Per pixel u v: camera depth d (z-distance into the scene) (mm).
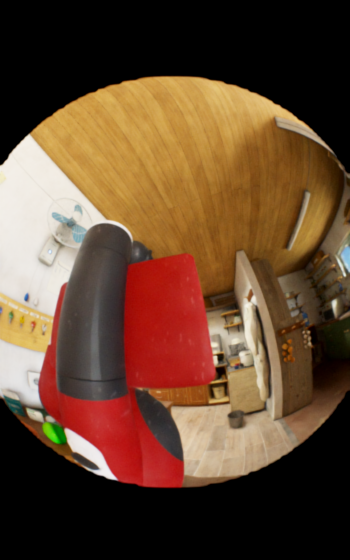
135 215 1189
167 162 763
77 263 126
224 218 1302
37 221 460
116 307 127
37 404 184
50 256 522
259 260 1617
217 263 2058
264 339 1262
